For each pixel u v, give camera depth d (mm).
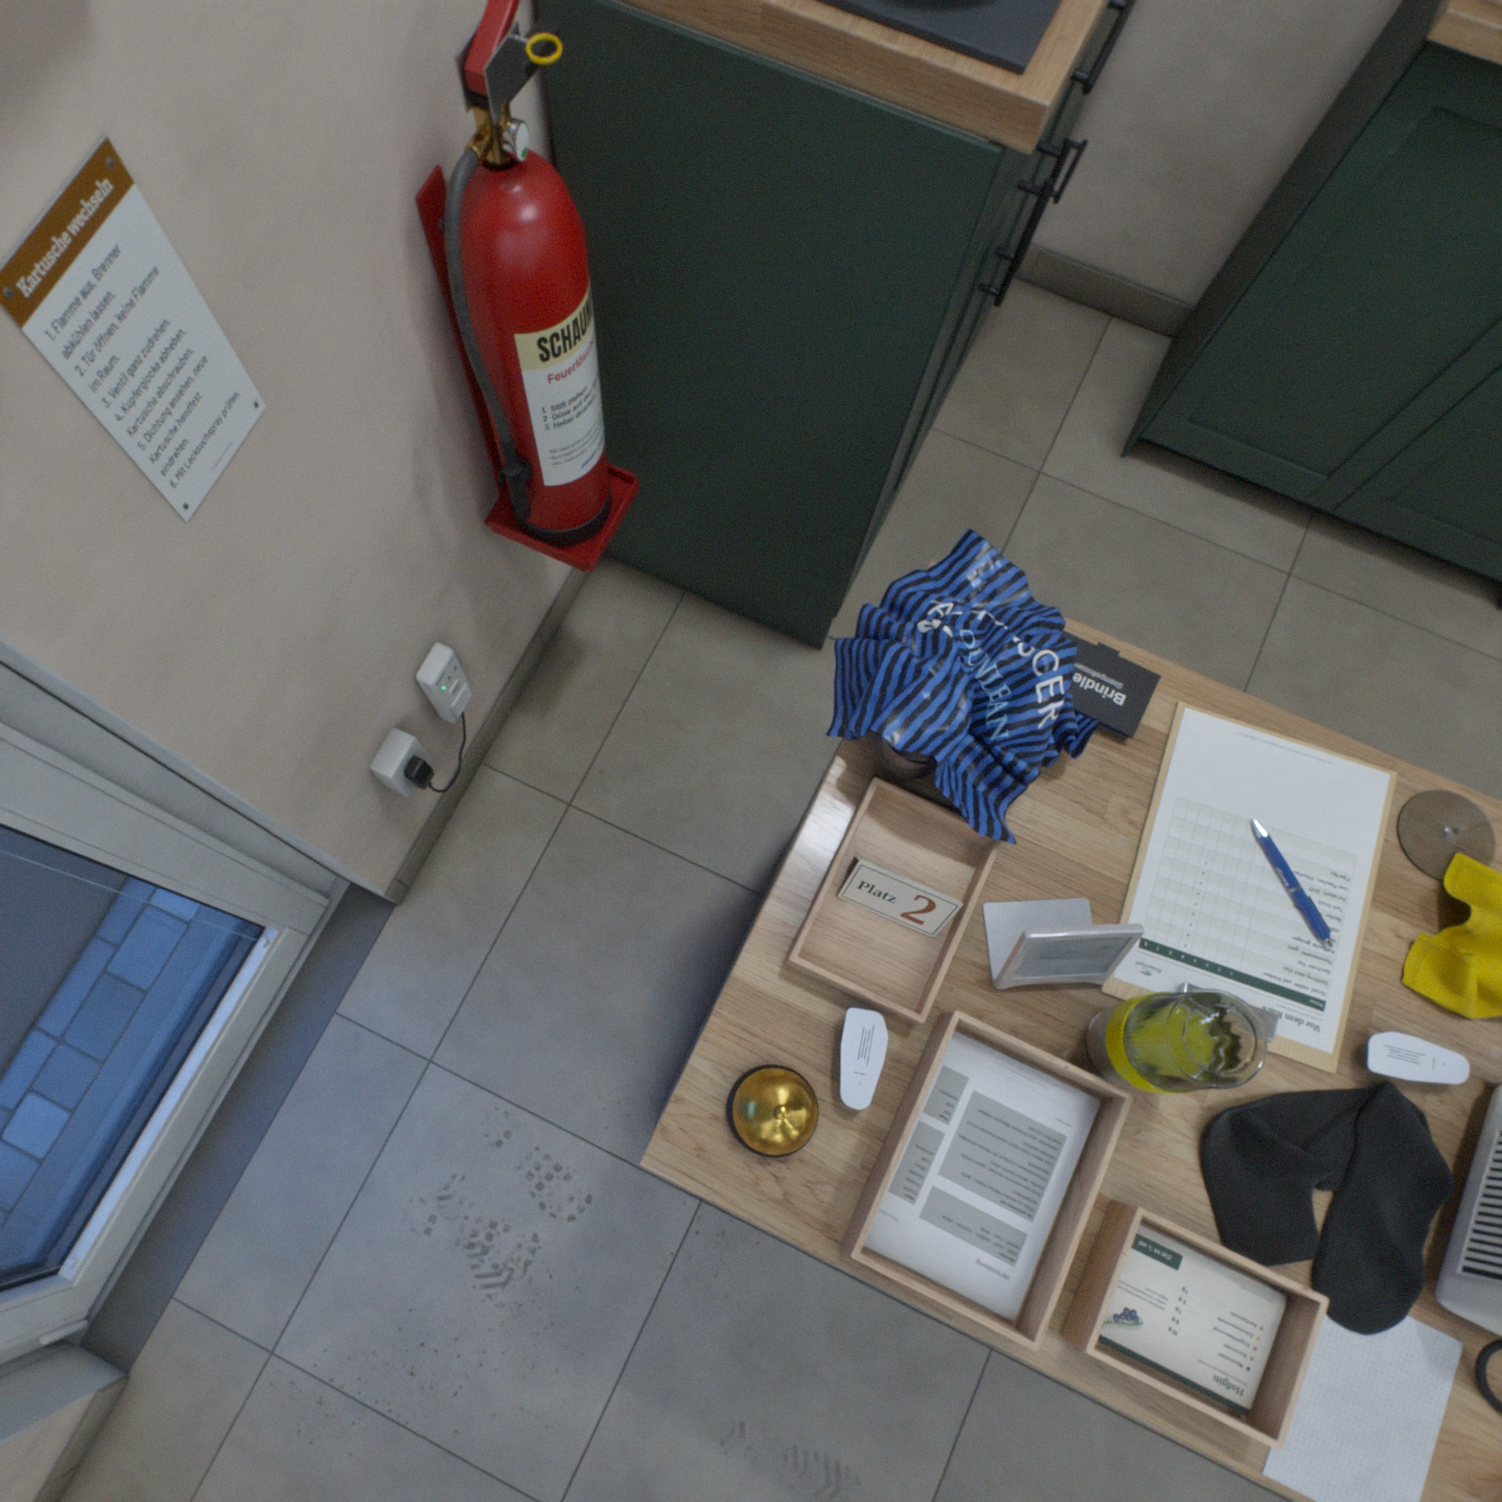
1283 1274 644
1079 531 1633
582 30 798
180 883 1078
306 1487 1299
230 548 761
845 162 799
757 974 690
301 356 737
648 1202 1383
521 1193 1386
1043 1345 634
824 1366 1333
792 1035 680
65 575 624
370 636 1032
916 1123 655
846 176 810
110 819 914
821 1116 668
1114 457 1667
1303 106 1331
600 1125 1408
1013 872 708
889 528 1635
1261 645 1587
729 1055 677
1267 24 1268
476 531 1156
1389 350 1301
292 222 668
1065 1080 668
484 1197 1385
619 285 1042
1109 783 724
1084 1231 650
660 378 1150
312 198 676
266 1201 1384
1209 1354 619
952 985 689
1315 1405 624
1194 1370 617
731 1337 1342
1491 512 1448
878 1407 1321
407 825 1378
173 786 1007
